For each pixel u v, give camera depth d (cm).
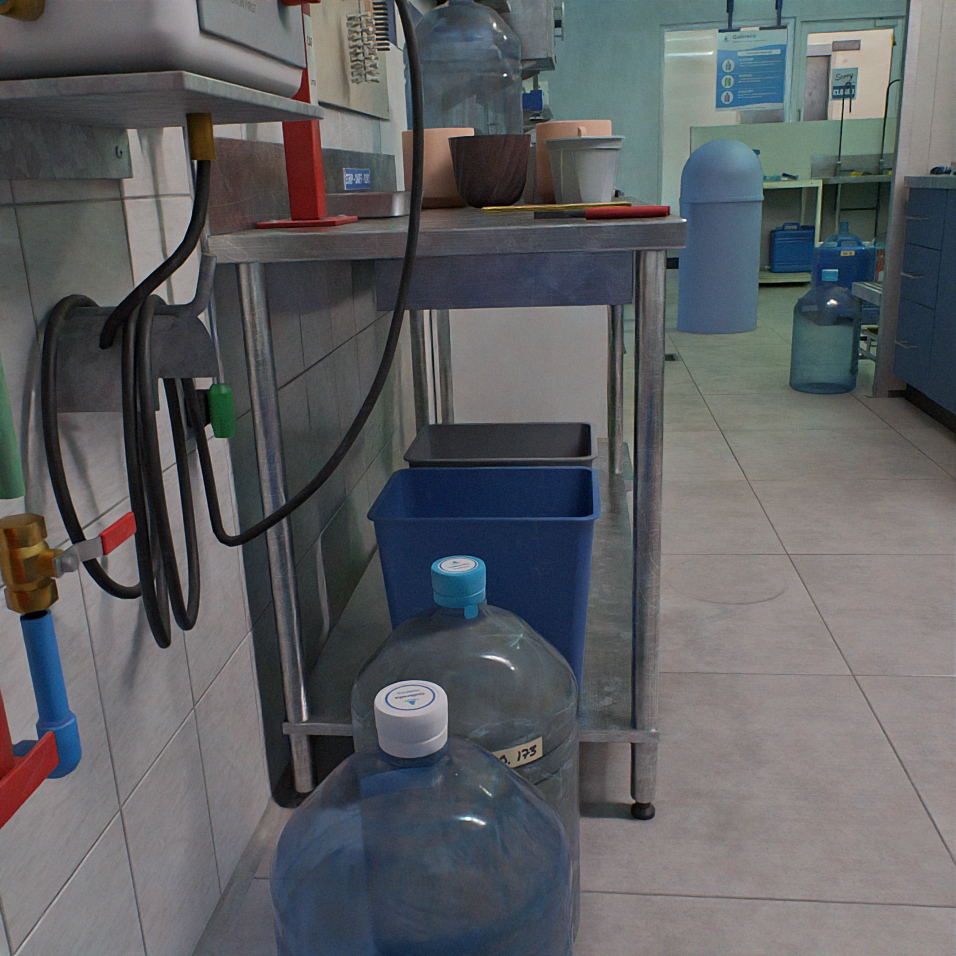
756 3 853.1
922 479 287.1
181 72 62.6
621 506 228.9
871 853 132.5
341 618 176.1
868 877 128.1
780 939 118.4
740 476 296.7
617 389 247.4
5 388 64.3
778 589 216.4
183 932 114.8
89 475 93.6
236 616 132.9
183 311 87.4
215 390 114.1
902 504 266.6
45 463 85.9
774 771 151.4
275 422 129.5
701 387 419.9
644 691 134.8
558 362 302.3
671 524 258.9
